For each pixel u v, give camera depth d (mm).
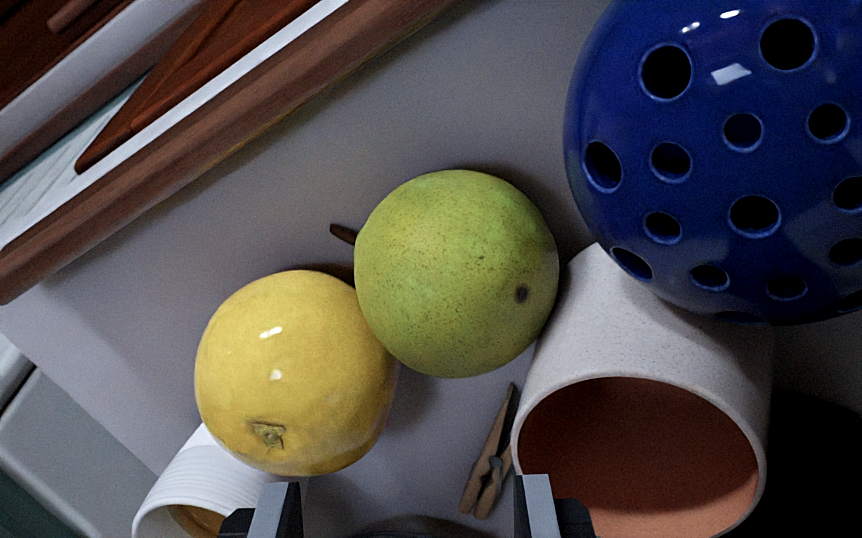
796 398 467
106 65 1224
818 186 333
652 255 365
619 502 439
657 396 480
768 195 337
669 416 472
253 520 234
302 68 402
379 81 434
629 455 457
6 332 562
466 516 560
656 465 453
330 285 462
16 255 490
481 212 404
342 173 462
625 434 465
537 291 411
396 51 425
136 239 508
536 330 421
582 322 406
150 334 540
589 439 458
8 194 1178
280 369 441
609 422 468
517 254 404
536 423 437
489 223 403
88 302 537
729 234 348
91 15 1287
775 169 333
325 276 468
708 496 429
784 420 458
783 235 343
